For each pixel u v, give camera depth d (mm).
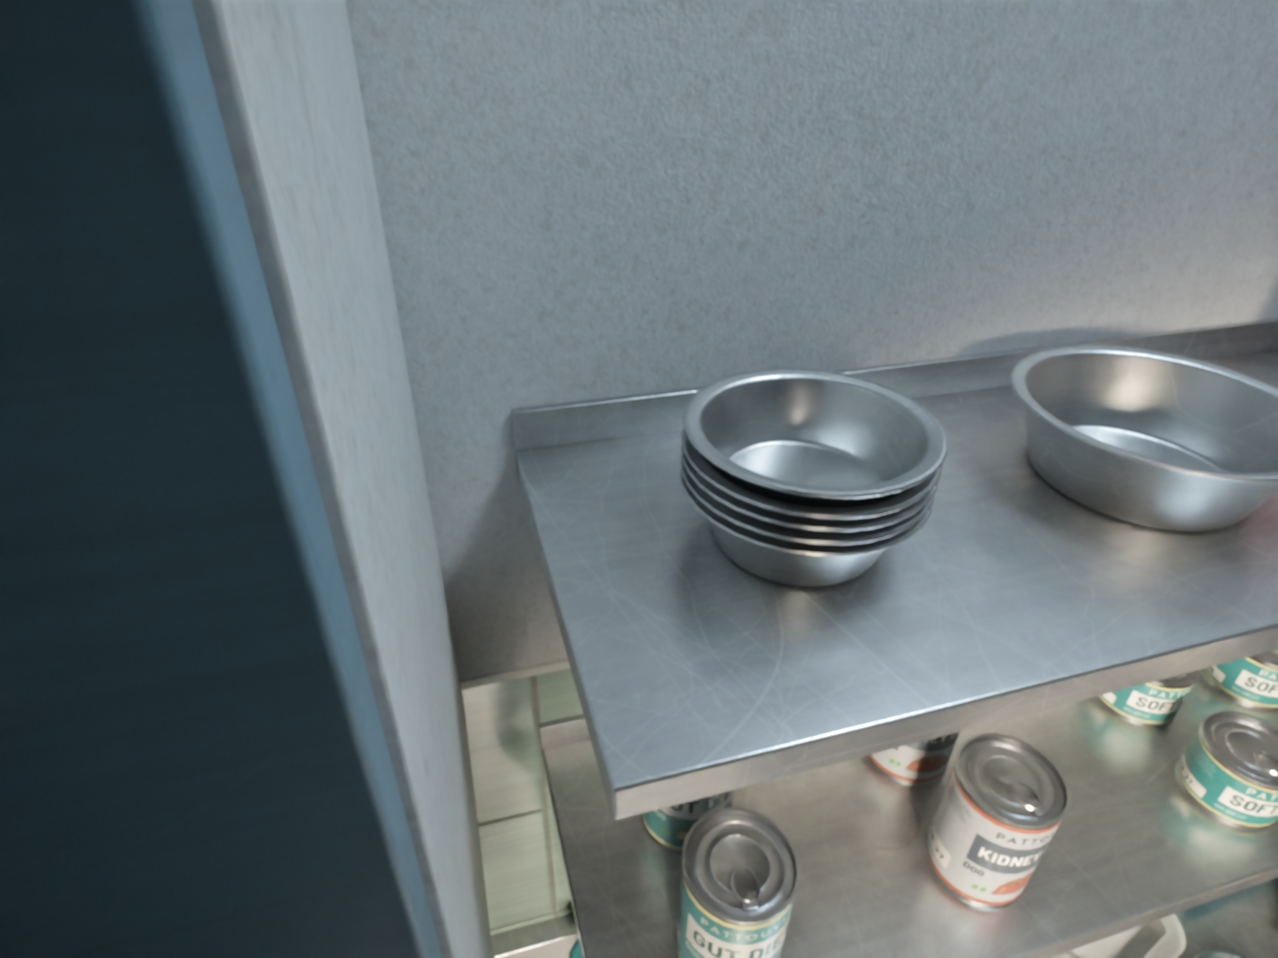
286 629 104
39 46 65
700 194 450
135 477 87
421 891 166
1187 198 553
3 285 74
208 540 94
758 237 475
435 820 203
